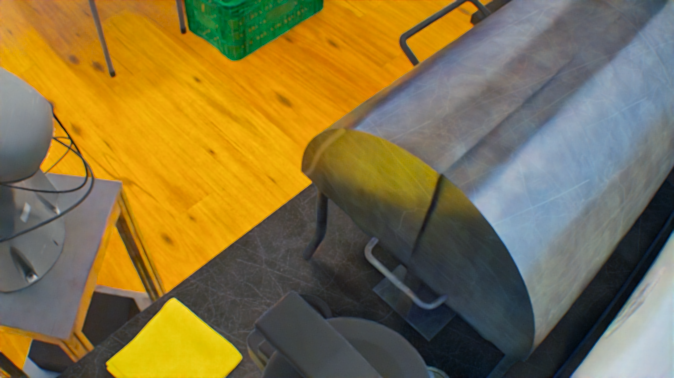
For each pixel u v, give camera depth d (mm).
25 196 1122
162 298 984
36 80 2511
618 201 690
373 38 2644
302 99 2438
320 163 779
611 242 714
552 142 644
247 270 1014
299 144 2313
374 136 647
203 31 2591
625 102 700
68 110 2409
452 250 676
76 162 2263
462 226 633
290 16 2622
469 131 629
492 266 632
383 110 682
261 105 2418
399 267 981
